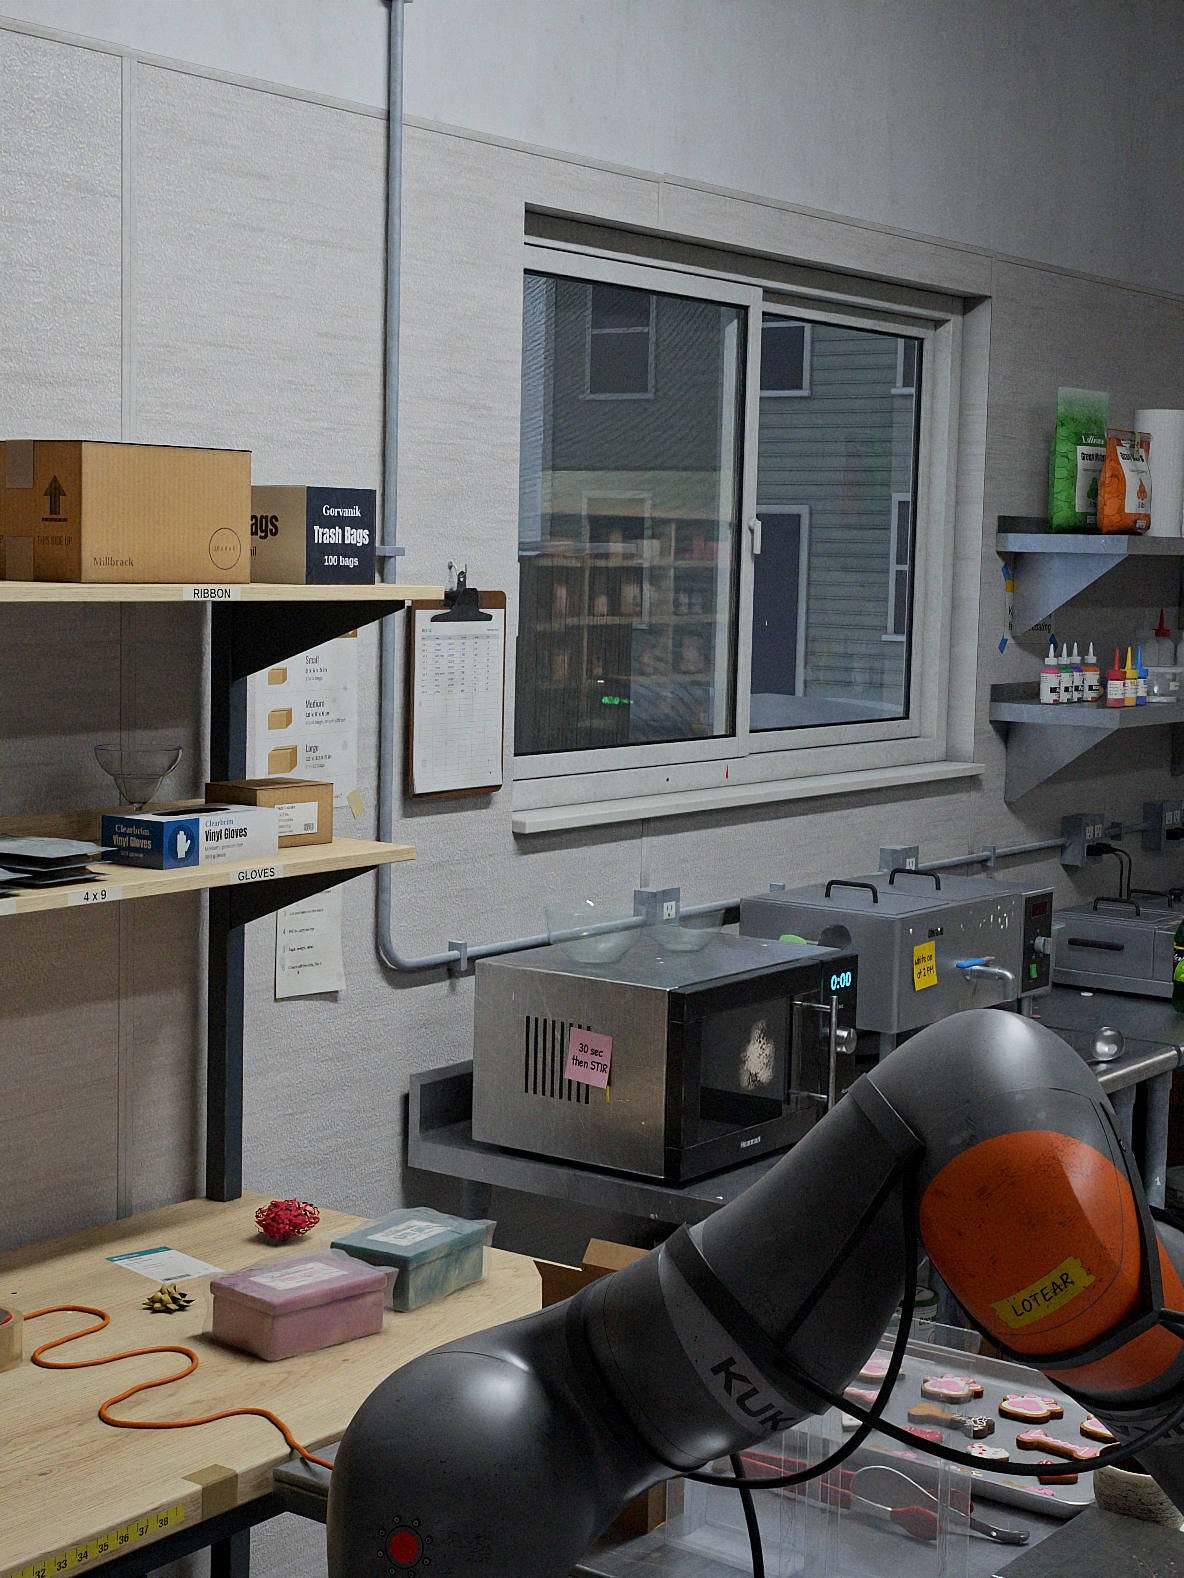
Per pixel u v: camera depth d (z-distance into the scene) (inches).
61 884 111.49
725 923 180.09
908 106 192.21
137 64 128.40
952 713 210.37
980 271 203.72
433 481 149.87
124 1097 133.06
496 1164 147.56
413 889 151.29
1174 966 199.22
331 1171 147.18
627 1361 60.48
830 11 182.03
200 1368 109.08
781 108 177.75
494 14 151.19
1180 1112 228.73
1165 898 240.41
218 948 135.07
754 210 175.95
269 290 137.36
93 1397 105.19
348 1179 148.48
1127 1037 188.95
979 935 177.97
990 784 212.33
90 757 129.33
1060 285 215.65
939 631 208.37
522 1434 61.35
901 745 204.49
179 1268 123.75
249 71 134.88
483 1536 59.93
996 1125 56.82
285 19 136.81
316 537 120.23
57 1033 128.97
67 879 111.02
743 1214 60.19
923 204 195.29
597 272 166.25
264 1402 105.00
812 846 189.19
